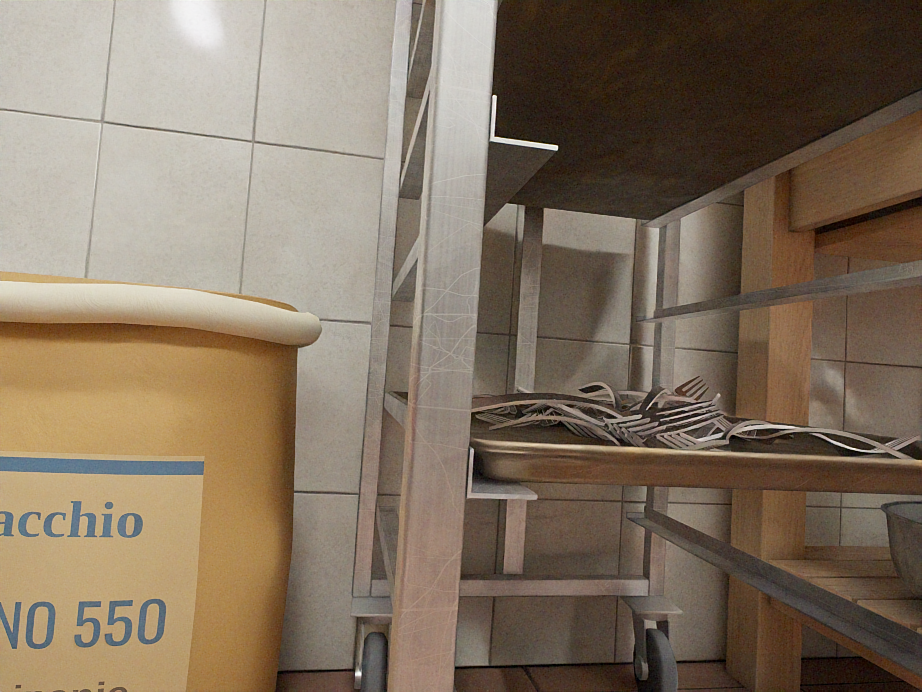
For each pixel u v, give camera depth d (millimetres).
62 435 524
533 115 587
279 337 593
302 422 896
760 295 707
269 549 604
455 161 258
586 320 987
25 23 849
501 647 937
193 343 559
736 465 298
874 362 1088
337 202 920
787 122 567
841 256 1084
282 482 630
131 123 870
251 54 906
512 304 967
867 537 1069
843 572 852
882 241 878
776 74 483
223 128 893
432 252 254
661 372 927
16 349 523
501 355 958
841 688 937
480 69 262
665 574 994
